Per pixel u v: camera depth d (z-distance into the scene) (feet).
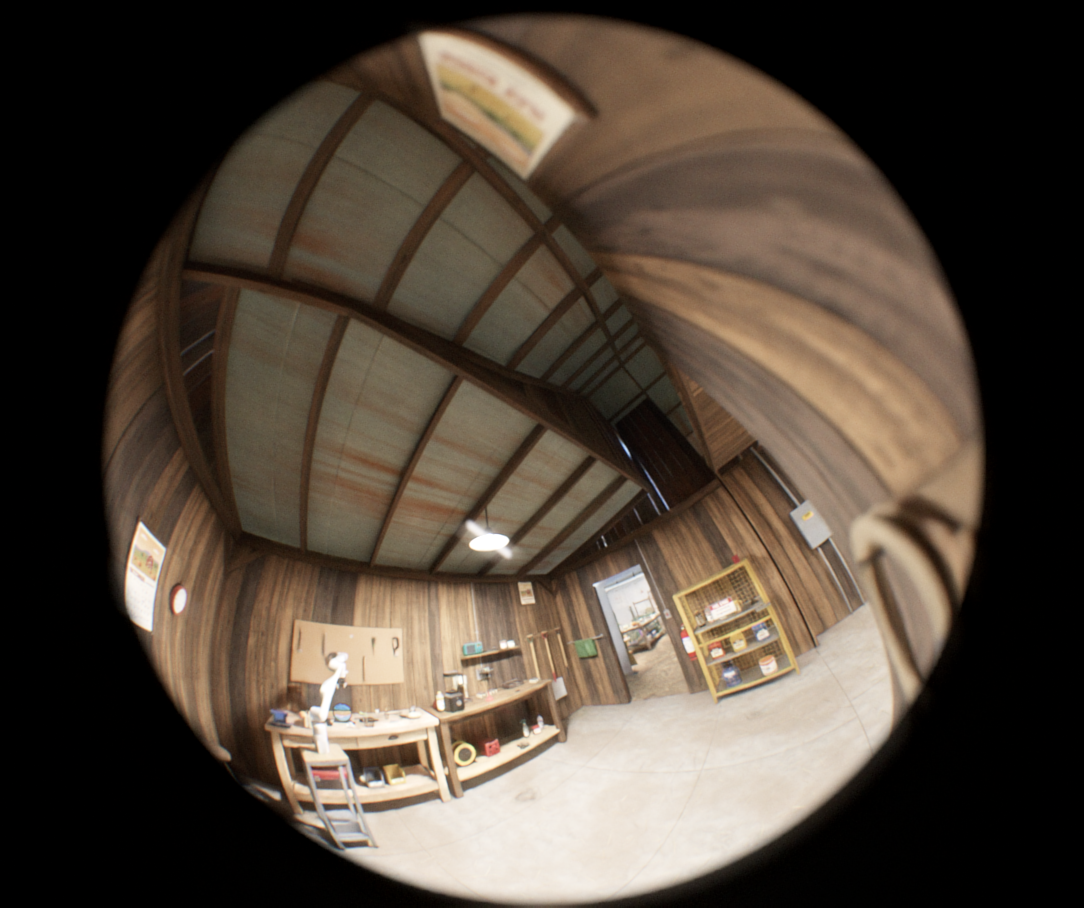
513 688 6.954
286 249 1.379
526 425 6.542
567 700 8.560
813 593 4.852
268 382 2.947
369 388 4.212
